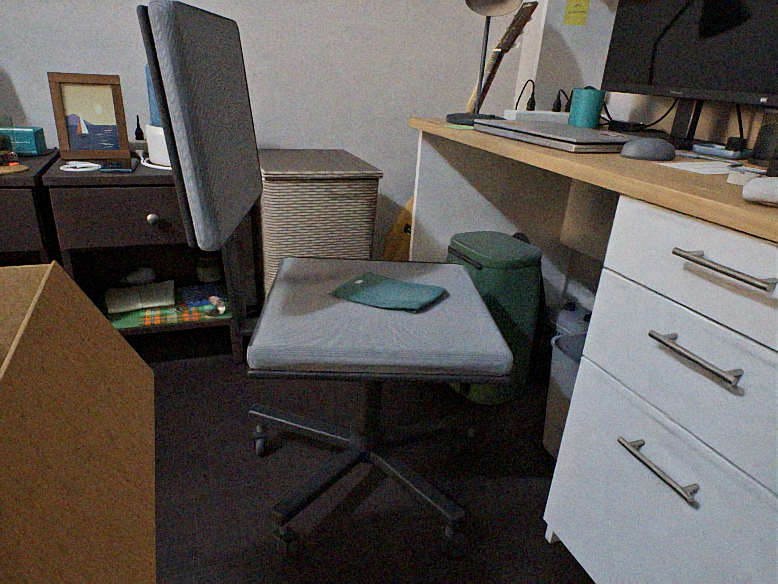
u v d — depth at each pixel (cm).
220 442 128.8
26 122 154.5
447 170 152.0
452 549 100.5
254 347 83.4
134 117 164.0
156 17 65.8
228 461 123.0
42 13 146.3
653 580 80.2
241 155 92.7
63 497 31.0
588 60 154.7
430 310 98.4
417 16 183.0
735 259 63.8
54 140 158.8
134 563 34.0
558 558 104.2
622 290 80.8
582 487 93.3
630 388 81.1
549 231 174.2
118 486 37.5
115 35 154.2
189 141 71.8
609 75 137.4
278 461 124.1
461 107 202.0
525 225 169.7
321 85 180.4
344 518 109.9
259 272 166.0
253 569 97.6
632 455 81.8
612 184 79.2
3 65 147.6
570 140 96.0
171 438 129.0
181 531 104.2
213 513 108.8
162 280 177.2
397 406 147.2
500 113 209.0
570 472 96.0
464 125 132.4
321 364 84.0
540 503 117.3
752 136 124.4
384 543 104.8
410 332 90.3
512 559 103.3
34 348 37.4
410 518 111.0
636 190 75.1
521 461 129.6
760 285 57.9
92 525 32.1
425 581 97.6
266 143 181.2
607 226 157.0
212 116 77.2
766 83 101.6
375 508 112.9
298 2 168.0
